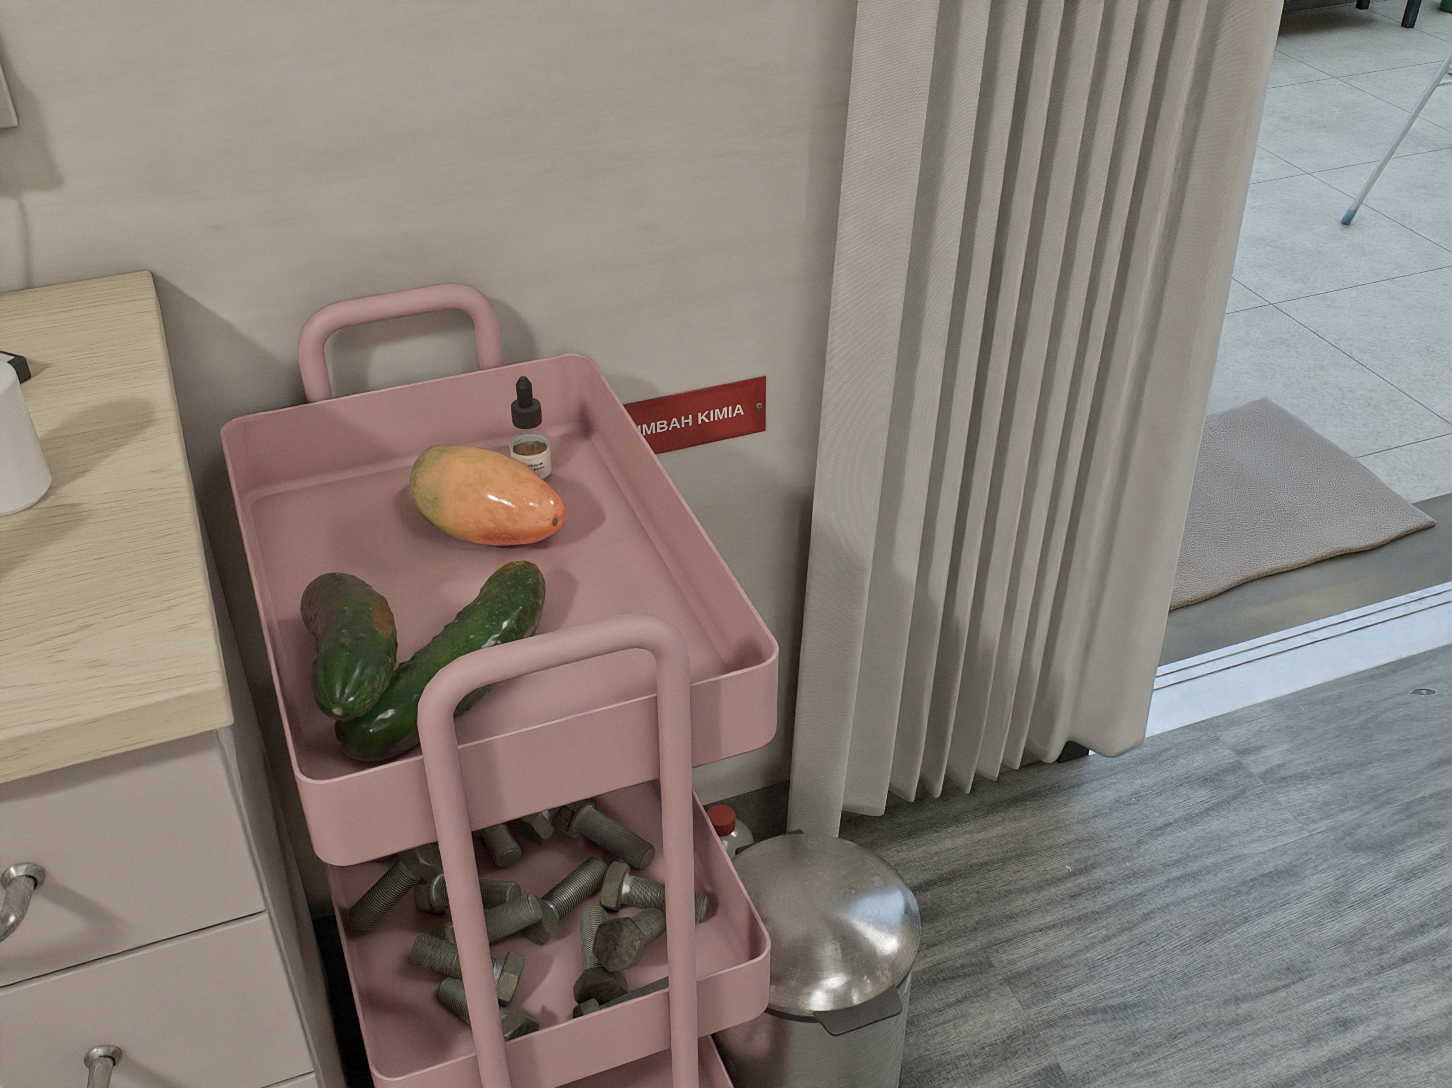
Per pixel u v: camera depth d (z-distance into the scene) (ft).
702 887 3.973
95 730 2.288
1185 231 4.463
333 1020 4.726
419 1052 3.563
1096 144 4.103
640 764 2.953
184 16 3.238
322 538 3.663
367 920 3.811
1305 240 10.080
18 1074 2.742
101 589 2.520
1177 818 5.804
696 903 3.833
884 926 4.212
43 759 2.283
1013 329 4.345
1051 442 4.717
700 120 3.845
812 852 4.414
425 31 3.451
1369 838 5.718
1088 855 5.651
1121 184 4.221
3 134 3.237
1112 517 5.212
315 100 3.447
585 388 3.993
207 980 2.787
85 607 2.481
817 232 4.180
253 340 3.729
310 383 3.723
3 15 3.105
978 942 5.321
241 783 2.767
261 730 4.453
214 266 3.583
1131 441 4.998
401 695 2.977
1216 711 6.293
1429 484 7.686
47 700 2.295
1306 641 6.659
